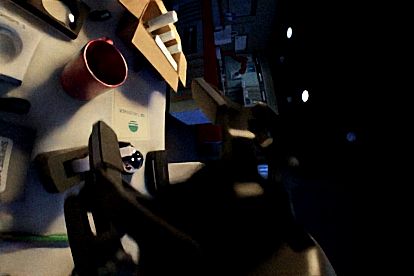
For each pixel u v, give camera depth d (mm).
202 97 83
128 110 290
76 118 161
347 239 766
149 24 266
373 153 618
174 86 388
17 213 68
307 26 1124
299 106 1936
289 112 2396
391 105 422
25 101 77
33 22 61
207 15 1373
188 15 1470
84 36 143
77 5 100
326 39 900
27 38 58
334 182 1124
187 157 2671
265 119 64
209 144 3541
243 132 55
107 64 168
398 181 388
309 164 52
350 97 815
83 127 175
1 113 57
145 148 361
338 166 1071
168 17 251
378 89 502
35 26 66
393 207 395
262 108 66
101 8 153
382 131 524
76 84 125
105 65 169
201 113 1512
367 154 681
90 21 143
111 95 233
